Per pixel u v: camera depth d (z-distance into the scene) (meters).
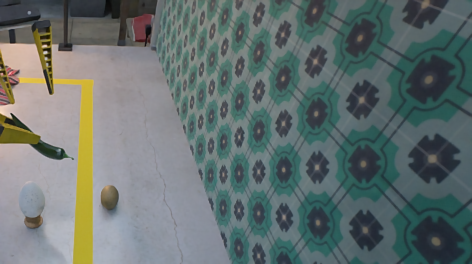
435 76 0.274
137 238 0.669
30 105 1.065
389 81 0.315
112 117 1.007
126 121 0.990
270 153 0.508
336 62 0.382
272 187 0.499
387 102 0.316
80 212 0.722
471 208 0.245
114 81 1.185
